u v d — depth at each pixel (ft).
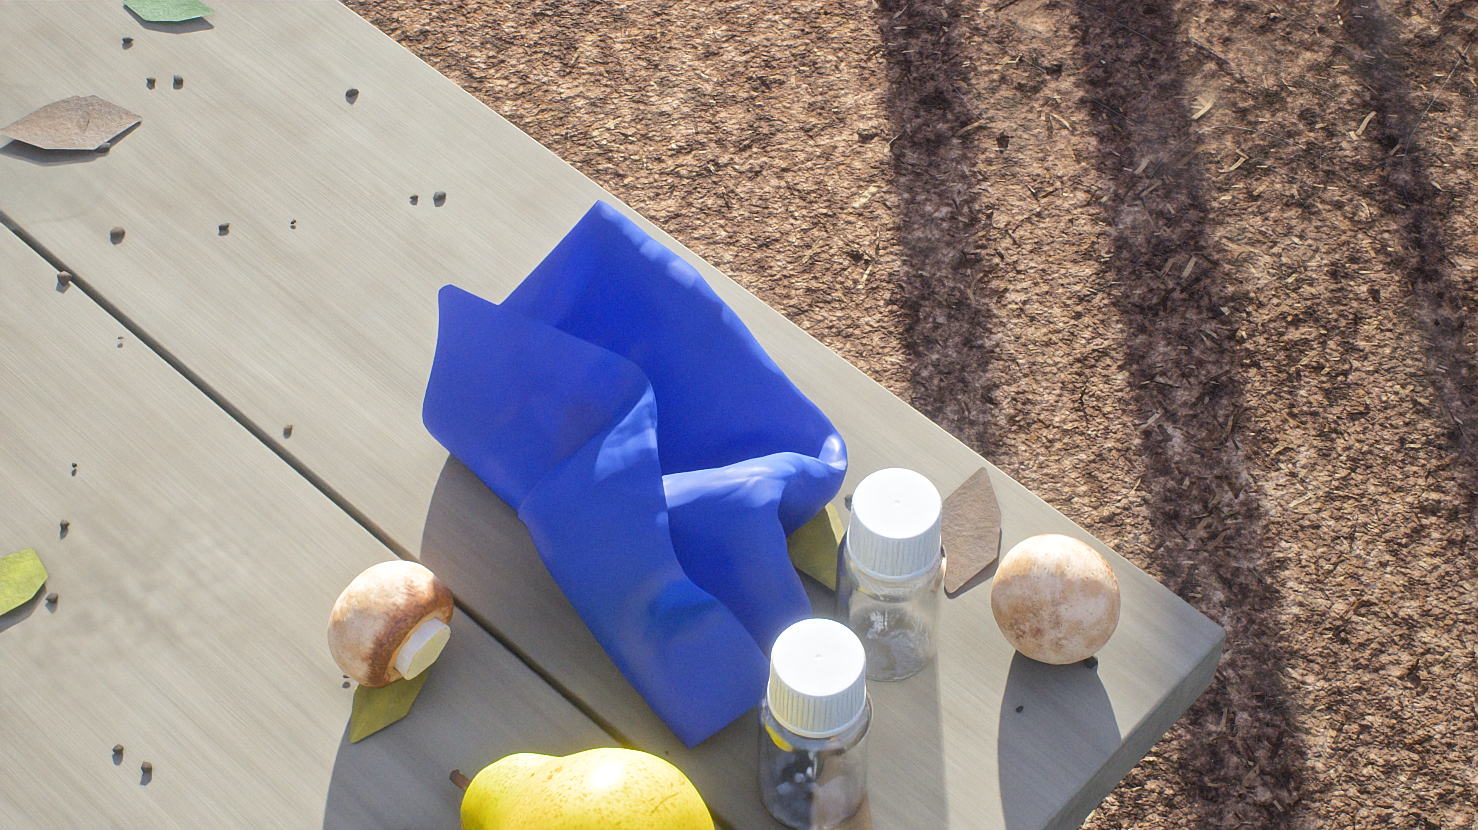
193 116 3.202
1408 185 6.553
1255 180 6.564
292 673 2.688
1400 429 6.063
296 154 3.160
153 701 2.666
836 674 2.365
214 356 2.957
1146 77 6.804
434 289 3.021
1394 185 6.553
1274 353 6.212
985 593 2.749
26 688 2.676
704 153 6.623
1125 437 6.049
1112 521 5.892
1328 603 5.750
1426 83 6.786
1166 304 6.302
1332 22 6.936
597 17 6.957
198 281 3.029
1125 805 5.429
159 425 2.895
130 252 3.059
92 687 2.677
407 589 2.580
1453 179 6.566
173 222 3.089
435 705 2.663
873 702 2.663
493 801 2.449
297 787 2.602
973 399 6.126
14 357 2.958
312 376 2.938
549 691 2.673
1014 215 6.493
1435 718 5.559
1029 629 2.618
